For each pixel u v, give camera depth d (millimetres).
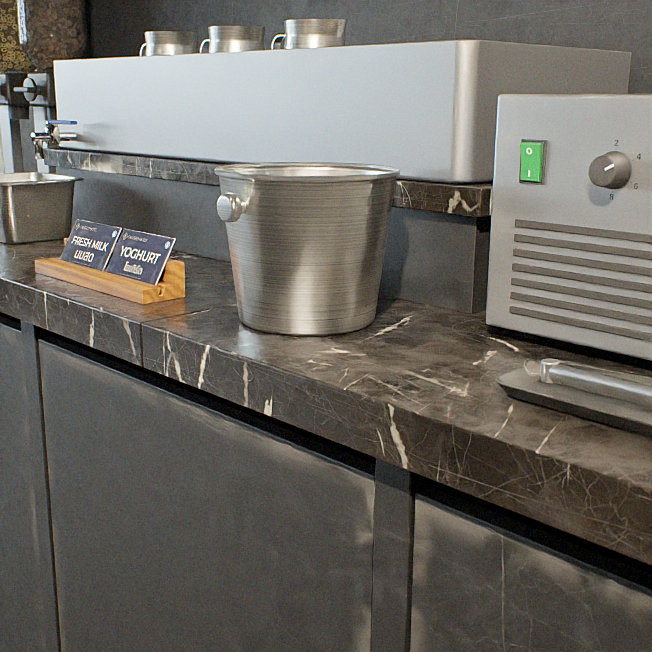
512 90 975
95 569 1176
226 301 1027
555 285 810
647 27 1173
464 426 638
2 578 1423
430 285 1009
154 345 915
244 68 1167
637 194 742
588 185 772
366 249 867
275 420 1545
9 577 1401
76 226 1194
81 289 1085
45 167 2266
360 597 798
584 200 777
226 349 830
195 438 949
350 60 1030
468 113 934
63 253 1192
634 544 552
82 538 1189
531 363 793
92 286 1084
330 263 850
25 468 1285
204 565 979
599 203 768
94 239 1154
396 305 1013
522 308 841
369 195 846
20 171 2412
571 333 809
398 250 1035
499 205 842
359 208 843
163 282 1046
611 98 744
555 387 714
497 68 949
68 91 1503
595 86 1094
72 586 1237
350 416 719
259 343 851
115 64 1386
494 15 1336
